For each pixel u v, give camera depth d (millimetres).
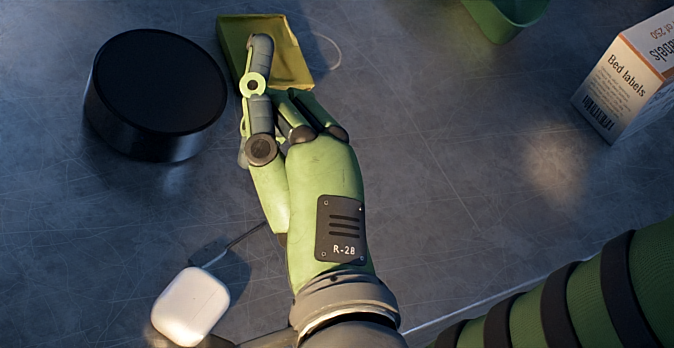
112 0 1136
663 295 584
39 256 961
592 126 1246
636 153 1244
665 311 584
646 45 1183
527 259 1119
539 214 1155
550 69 1275
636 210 1199
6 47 1067
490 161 1173
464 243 1106
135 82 1038
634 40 1182
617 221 1182
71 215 992
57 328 932
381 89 1181
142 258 990
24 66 1061
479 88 1225
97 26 1113
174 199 1033
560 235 1148
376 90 1178
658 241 595
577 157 1214
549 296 629
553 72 1274
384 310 756
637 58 1179
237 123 1101
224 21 1147
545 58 1282
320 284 758
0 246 956
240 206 1050
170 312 945
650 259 593
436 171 1144
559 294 624
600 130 1241
